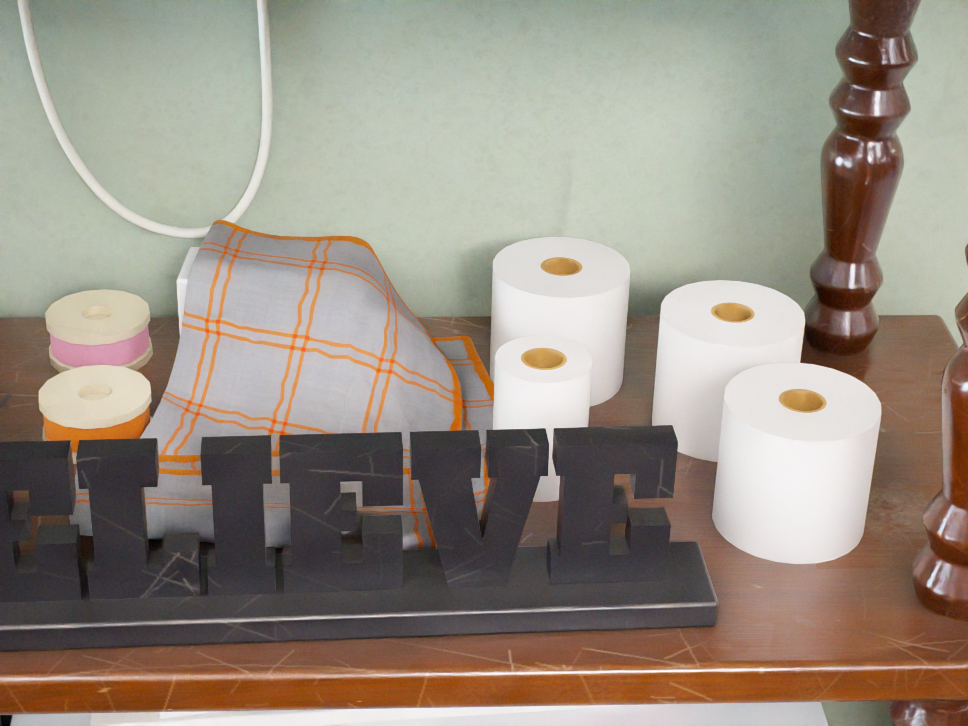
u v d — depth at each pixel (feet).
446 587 2.288
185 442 2.611
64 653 2.219
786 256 3.066
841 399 2.420
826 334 2.889
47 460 2.147
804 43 2.885
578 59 2.878
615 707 2.563
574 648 2.252
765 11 2.856
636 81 2.901
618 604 2.267
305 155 2.932
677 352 2.589
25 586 2.230
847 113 2.717
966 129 2.971
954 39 2.895
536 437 2.213
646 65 2.889
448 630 2.258
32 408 2.711
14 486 2.160
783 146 2.969
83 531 2.411
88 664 2.202
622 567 2.295
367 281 2.701
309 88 2.878
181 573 2.241
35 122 2.881
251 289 2.674
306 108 2.894
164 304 3.048
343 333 2.660
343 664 2.214
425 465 2.196
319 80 2.872
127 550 2.218
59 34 2.814
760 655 2.249
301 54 2.850
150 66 2.846
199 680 2.196
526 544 2.441
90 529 2.408
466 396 2.761
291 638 2.243
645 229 3.028
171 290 3.036
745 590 2.364
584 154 2.957
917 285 3.106
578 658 2.236
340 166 2.945
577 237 3.028
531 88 2.897
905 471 2.621
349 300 2.669
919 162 2.995
